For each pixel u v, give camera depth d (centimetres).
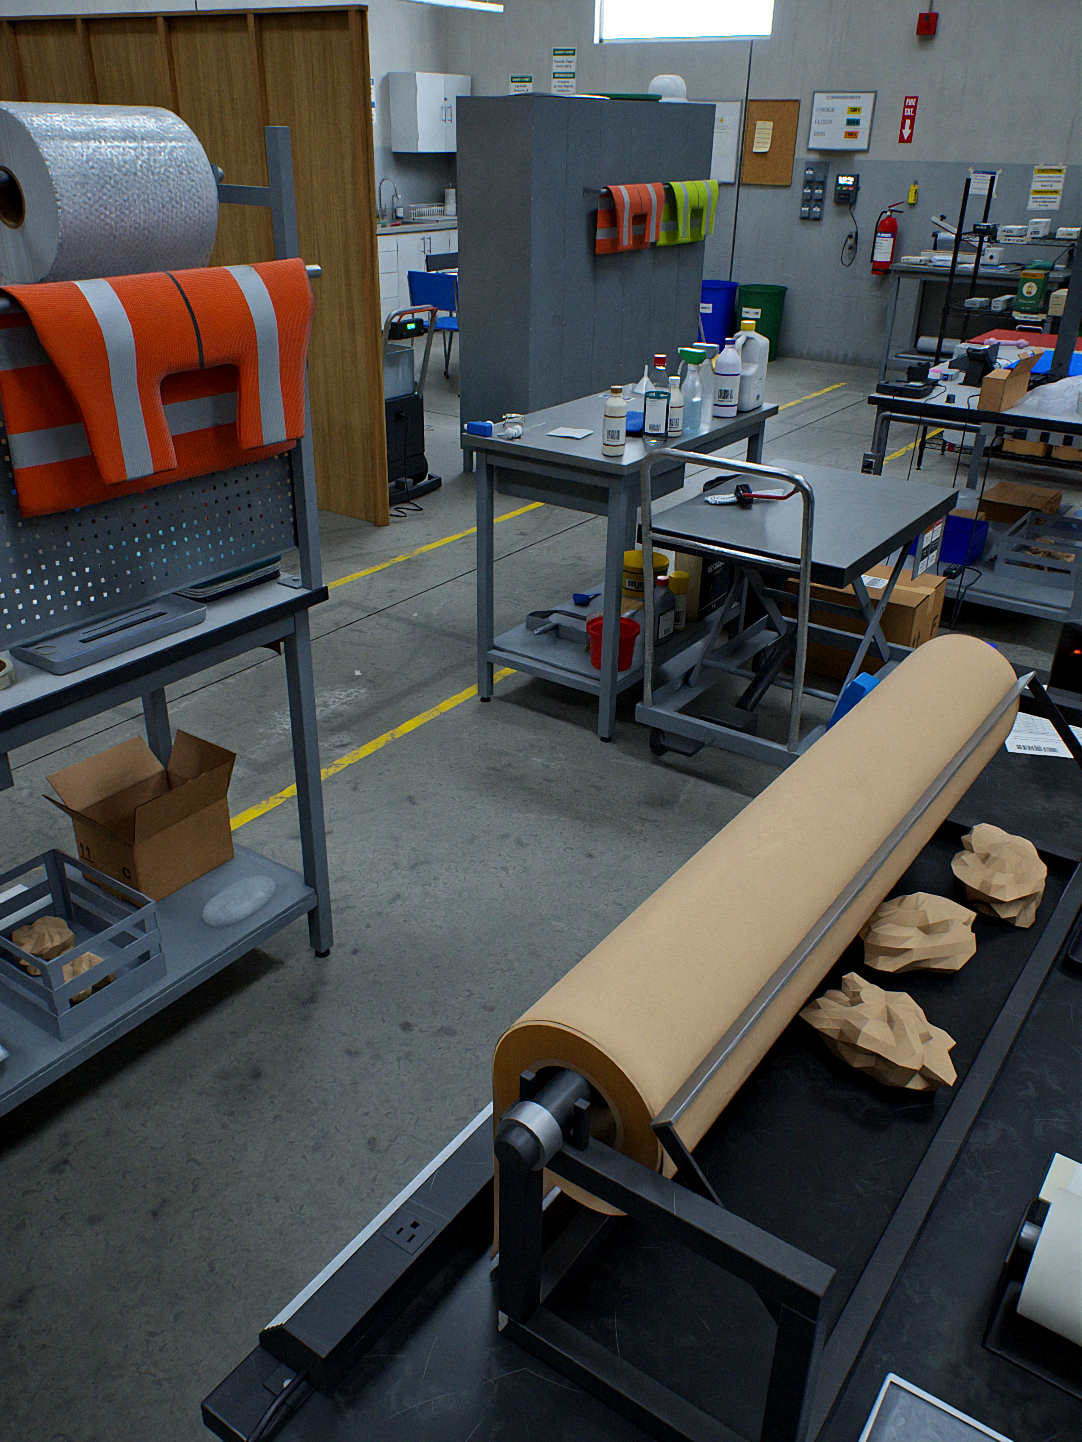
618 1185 80.7
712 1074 84.6
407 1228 99.6
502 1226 90.6
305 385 215.7
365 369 538.0
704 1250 78.0
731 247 989.2
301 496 224.0
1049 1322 92.0
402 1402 91.1
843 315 956.2
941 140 870.1
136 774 272.7
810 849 107.2
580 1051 84.4
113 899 259.7
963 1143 112.7
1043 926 146.7
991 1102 120.1
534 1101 83.1
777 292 948.8
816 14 888.0
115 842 251.9
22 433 171.6
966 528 482.4
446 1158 106.9
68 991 217.4
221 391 198.4
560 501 358.0
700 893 99.2
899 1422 88.6
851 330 956.9
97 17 548.8
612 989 87.9
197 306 181.2
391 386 584.5
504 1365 93.9
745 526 327.4
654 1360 94.5
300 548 229.5
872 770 119.9
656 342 706.3
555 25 1007.9
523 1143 79.8
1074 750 149.1
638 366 696.9
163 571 206.6
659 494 368.3
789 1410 78.9
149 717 278.0
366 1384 92.4
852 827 112.2
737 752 335.3
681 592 394.7
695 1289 100.3
